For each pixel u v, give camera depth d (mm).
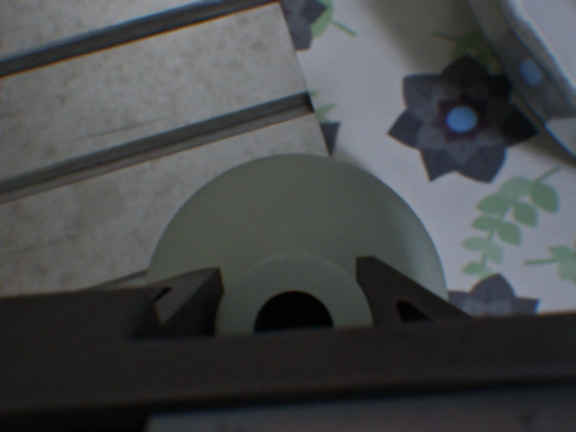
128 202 182
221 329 76
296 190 127
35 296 51
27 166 184
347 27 193
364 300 77
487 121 188
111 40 201
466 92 190
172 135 189
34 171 184
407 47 192
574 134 116
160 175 184
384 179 184
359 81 190
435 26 194
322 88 189
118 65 191
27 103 188
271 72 191
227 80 190
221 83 190
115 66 191
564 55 172
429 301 82
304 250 106
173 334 60
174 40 193
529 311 176
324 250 108
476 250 180
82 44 198
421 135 187
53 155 185
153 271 134
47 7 194
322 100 188
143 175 184
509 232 181
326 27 193
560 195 183
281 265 78
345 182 133
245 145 186
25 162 184
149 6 195
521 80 128
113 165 196
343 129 187
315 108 188
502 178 184
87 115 187
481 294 177
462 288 178
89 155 185
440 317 78
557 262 179
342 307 77
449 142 186
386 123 187
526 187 184
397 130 187
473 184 184
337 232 116
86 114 187
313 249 107
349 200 127
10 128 186
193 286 78
